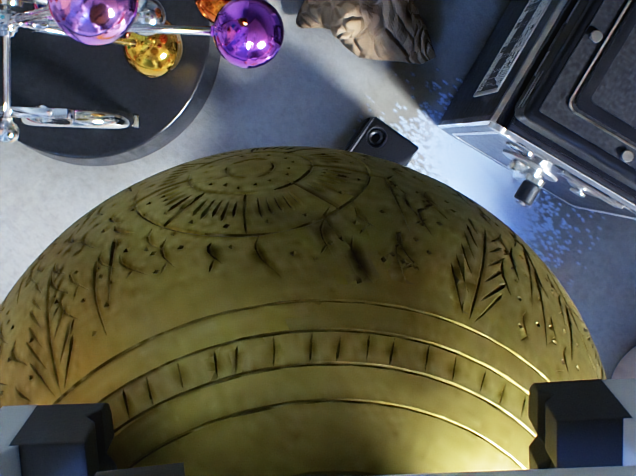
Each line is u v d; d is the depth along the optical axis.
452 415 0.156
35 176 0.498
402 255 0.162
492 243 0.175
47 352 0.162
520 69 0.384
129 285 0.160
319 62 0.500
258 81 0.499
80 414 0.141
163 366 0.153
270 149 0.186
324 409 0.151
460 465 0.156
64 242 0.179
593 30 0.355
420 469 0.153
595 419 0.131
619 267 0.517
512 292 0.169
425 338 0.157
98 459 0.143
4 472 0.130
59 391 0.159
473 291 0.164
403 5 0.456
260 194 0.168
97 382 0.156
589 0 0.356
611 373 0.522
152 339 0.155
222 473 0.150
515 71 0.391
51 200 0.499
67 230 0.185
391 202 0.170
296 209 0.165
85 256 0.169
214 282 0.157
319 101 0.502
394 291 0.158
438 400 0.155
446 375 0.156
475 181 0.509
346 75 0.501
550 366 0.168
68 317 0.163
